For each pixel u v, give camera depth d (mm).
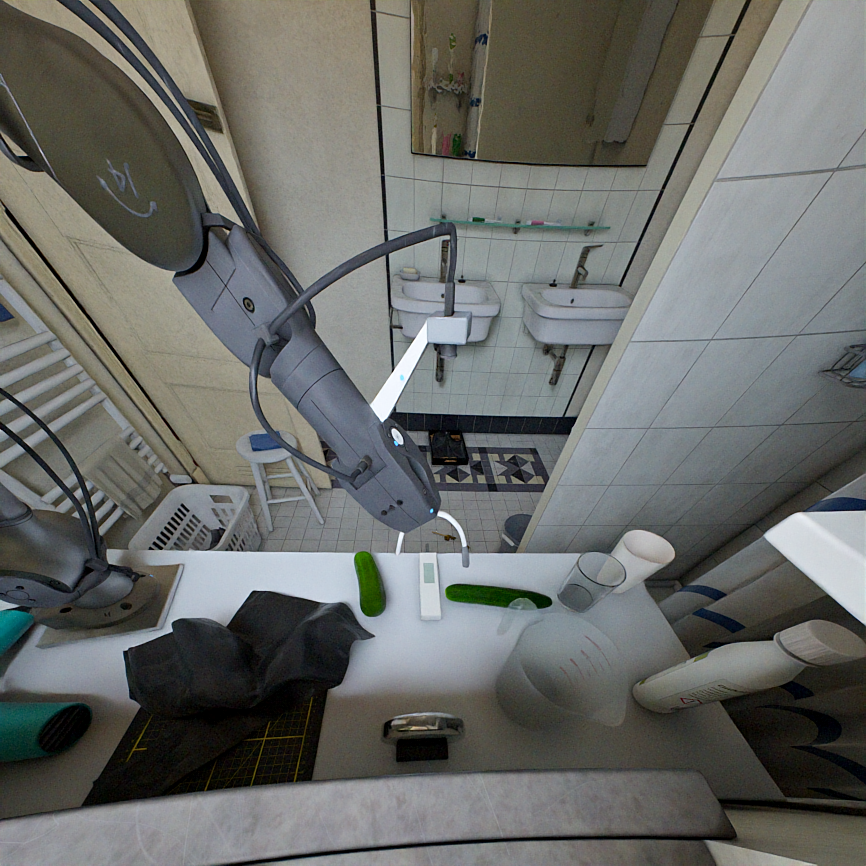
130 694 402
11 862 145
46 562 373
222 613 491
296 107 1492
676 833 162
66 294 1280
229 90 1472
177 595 506
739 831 197
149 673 365
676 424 929
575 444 969
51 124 187
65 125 188
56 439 400
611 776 173
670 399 869
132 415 1499
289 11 1368
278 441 251
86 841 148
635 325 740
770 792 394
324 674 405
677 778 175
